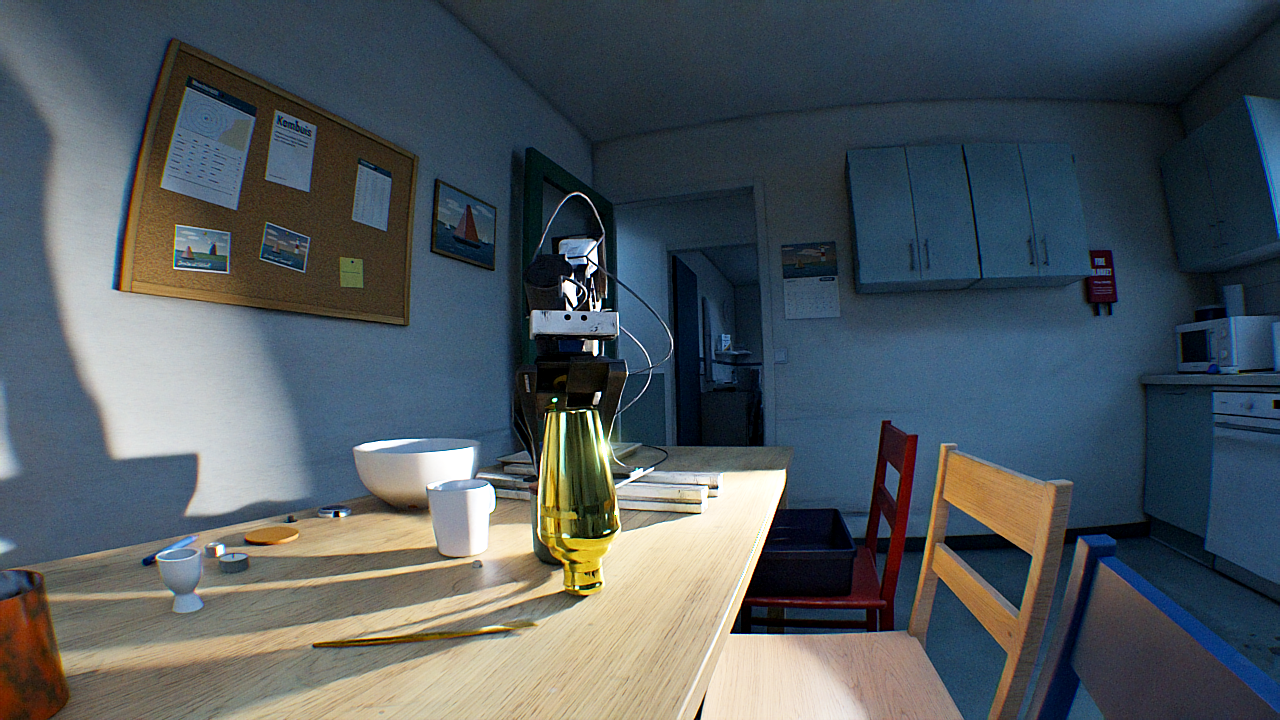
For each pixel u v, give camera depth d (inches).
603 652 14.96
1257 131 46.99
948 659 54.06
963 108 94.34
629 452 59.94
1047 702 11.44
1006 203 81.28
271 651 12.62
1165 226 78.80
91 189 25.47
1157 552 69.43
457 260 73.77
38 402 22.01
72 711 6.66
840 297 102.88
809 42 80.51
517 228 89.96
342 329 53.09
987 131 92.68
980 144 82.80
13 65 17.07
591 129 114.88
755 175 109.22
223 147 36.73
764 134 108.74
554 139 103.42
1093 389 84.71
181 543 20.05
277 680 11.13
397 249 60.96
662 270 165.80
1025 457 89.25
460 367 74.04
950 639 58.95
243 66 37.72
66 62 21.14
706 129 113.10
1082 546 11.87
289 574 19.28
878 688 27.33
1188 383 64.32
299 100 44.40
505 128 85.61
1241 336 58.28
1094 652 9.97
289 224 45.12
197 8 31.32
